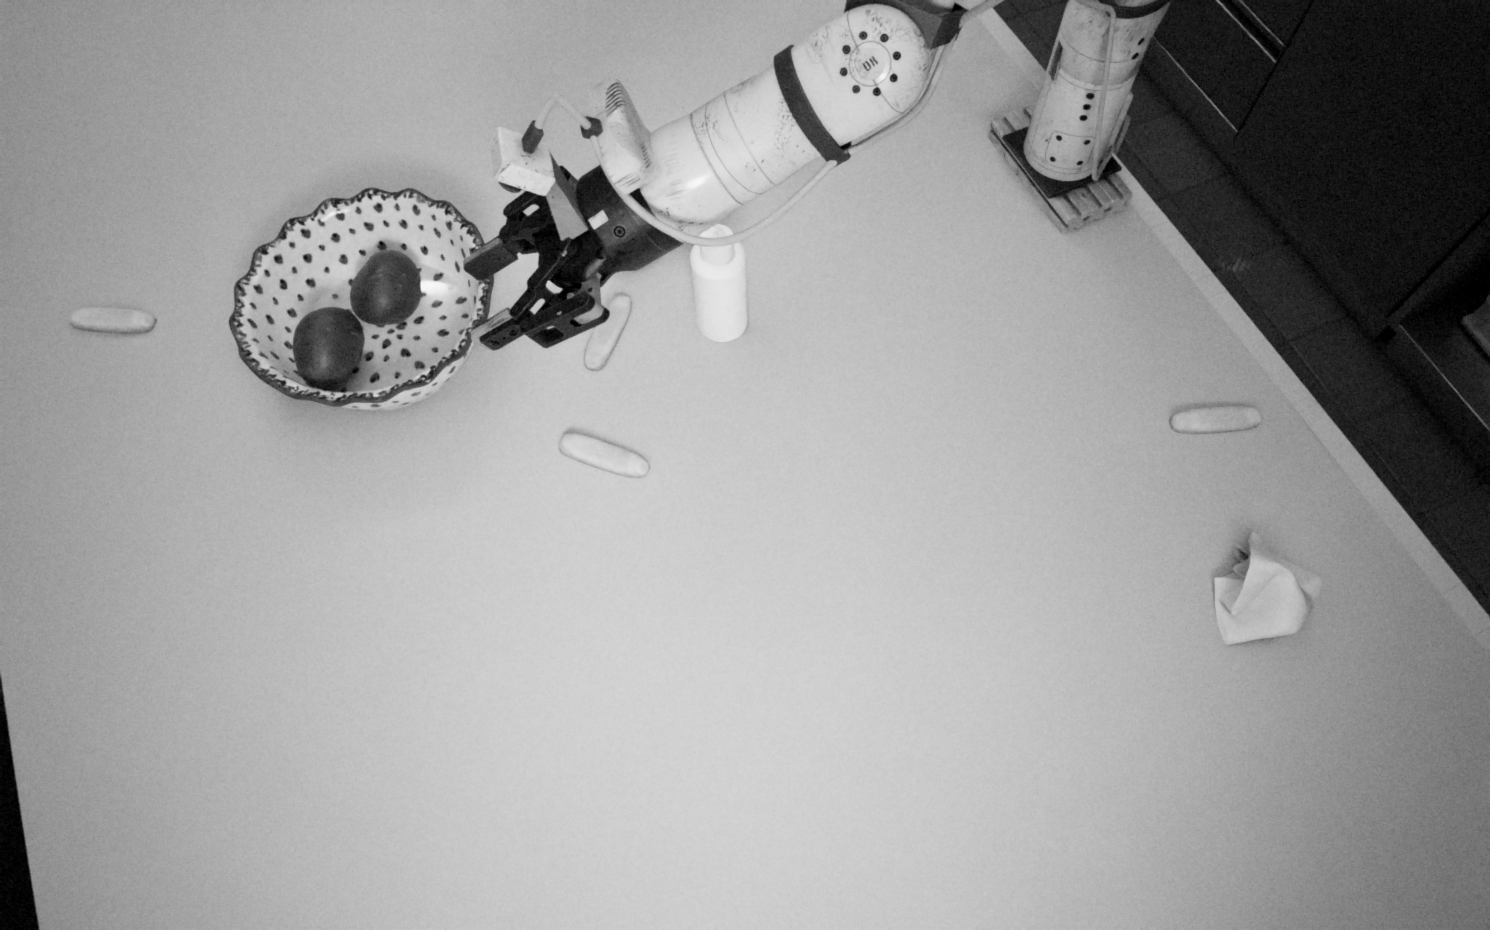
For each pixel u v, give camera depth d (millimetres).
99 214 1154
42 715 897
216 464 1011
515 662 924
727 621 943
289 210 1157
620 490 1002
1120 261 1132
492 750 889
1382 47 1604
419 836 856
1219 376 1066
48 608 942
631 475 1002
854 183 1179
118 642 928
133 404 1041
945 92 1245
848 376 1062
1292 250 2049
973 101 1239
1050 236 1147
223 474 1006
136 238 1138
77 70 1258
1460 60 1489
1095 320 1096
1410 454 1843
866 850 855
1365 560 974
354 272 1102
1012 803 872
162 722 896
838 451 1023
